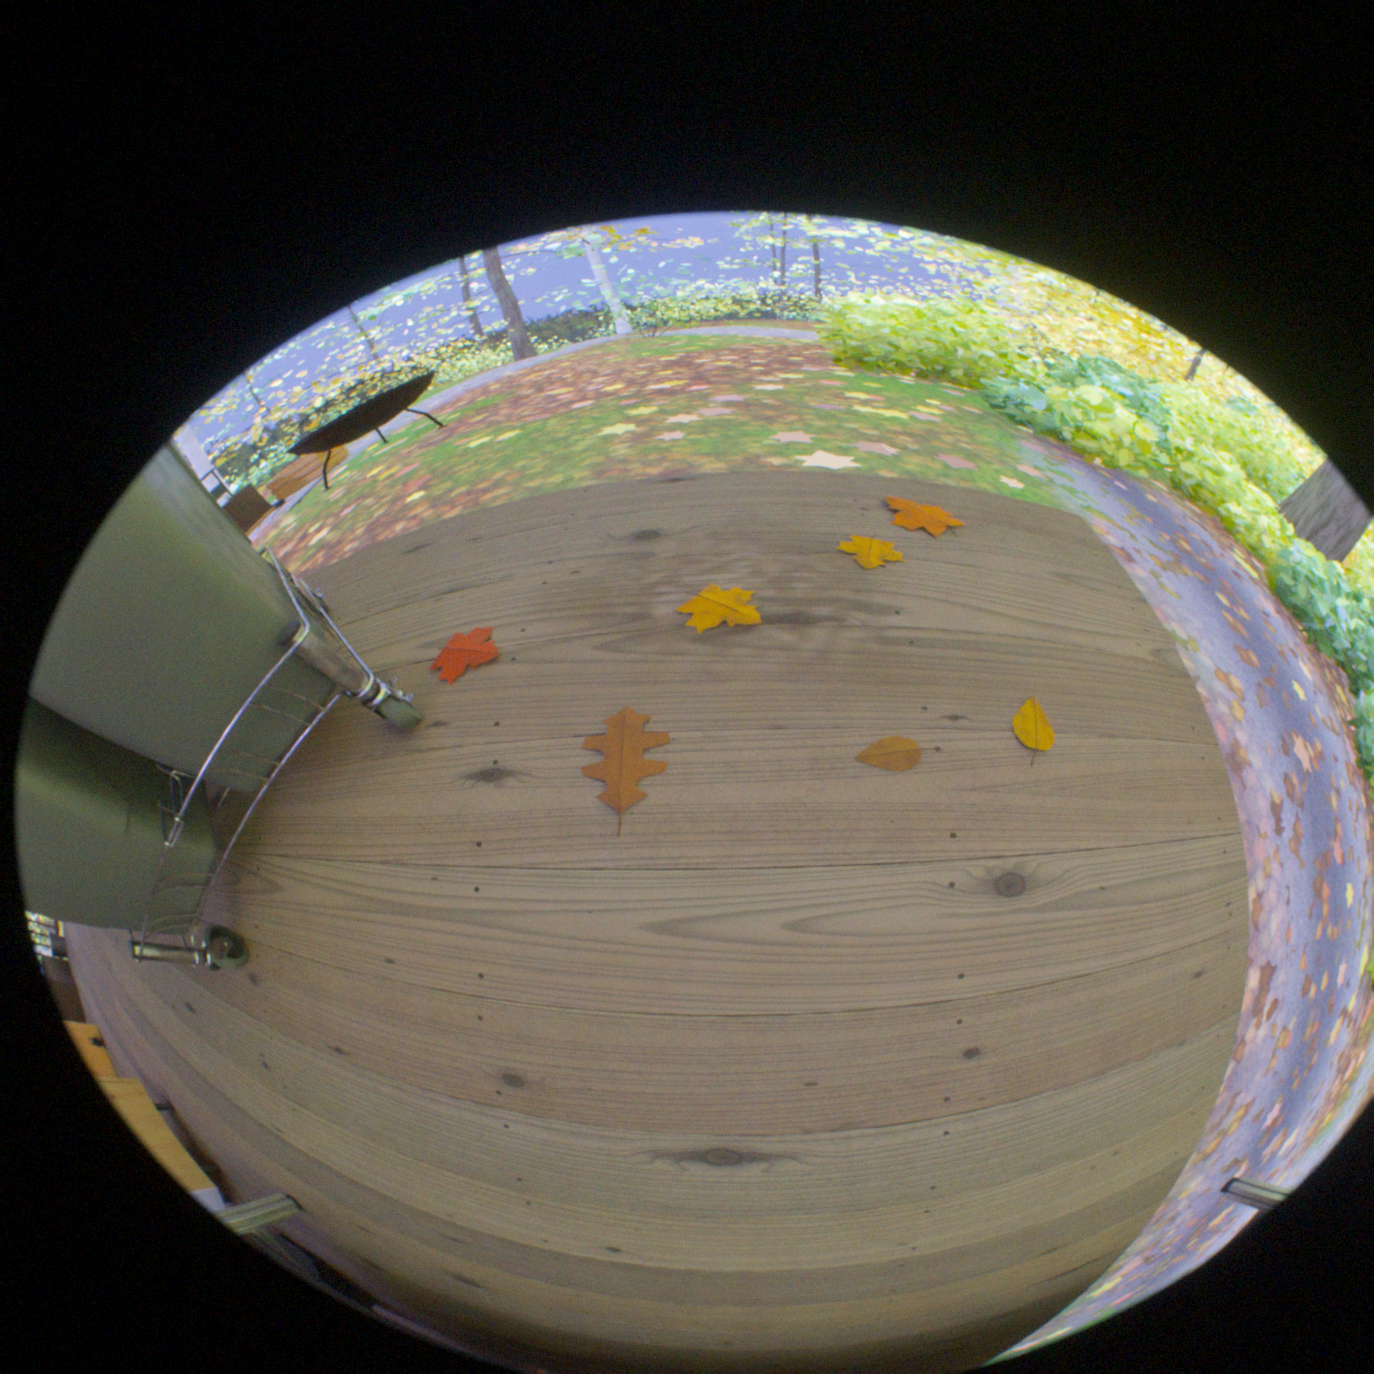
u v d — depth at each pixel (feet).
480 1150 1.004
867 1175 0.972
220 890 1.307
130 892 0.515
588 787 1.382
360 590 1.815
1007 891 1.243
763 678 1.473
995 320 1.339
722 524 1.742
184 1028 1.008
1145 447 1.566
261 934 1.244
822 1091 1.089
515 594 1.661
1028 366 2.242
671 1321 0.600
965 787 1.343
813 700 1.444
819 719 1.423
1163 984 1.094
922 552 1.665
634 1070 1.125
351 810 1.396
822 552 1.663
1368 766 1.107
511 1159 0.999
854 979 1.192
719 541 1.700
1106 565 1.693
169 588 0.316
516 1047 1.145
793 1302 0.684
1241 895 1.154
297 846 1.361
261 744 0.940
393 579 1.805
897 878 1.272
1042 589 1.606
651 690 1.474
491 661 1.552
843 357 2.812
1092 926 1.190
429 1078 1.095
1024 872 1.257
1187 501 2.302
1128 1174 0.786
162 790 0.737
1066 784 1.334
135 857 0.538
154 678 0.425
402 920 1.270
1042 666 1.474
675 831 1.334
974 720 1.410
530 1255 0.791
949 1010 1.147
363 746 1.476
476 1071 1.113
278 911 1.278
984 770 1.358
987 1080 1.062
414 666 1.578
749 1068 1.122
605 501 1.863
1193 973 1.088
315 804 1.413
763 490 1.837
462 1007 1.183
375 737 1.484
